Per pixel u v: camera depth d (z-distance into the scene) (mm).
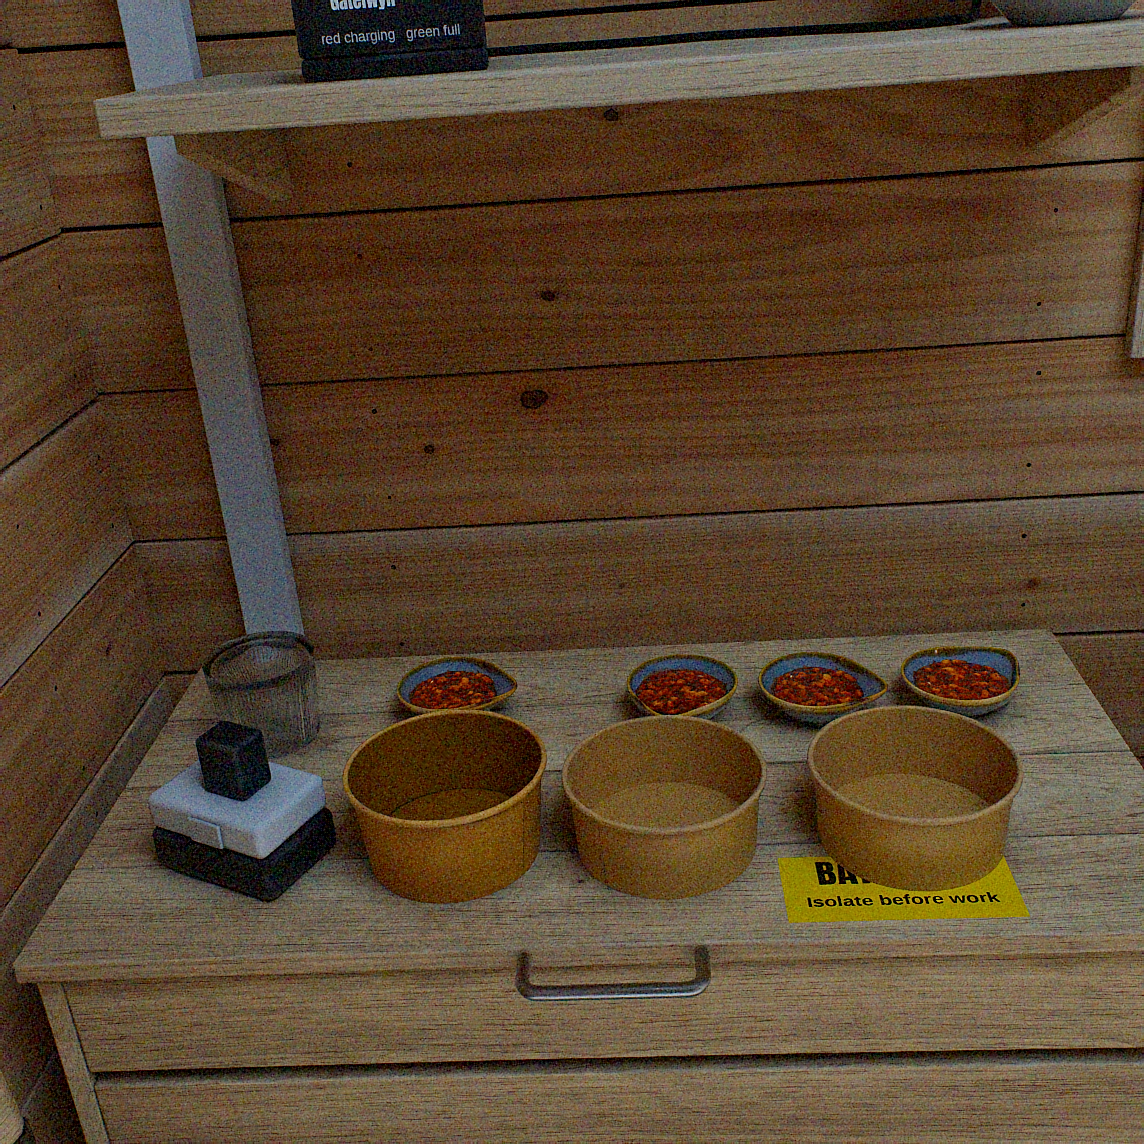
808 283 1099
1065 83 937
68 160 1081
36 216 1059
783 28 957
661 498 1189
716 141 1055
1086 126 942
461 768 1005
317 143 1067
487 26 1024
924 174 1076
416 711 1092
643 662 1201
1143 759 1290
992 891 871
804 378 1135
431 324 1126
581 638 1254
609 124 1052
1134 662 1243
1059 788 974
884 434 1155
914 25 904
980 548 1198
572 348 1131
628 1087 917
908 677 1091
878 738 981
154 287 1122
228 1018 903
